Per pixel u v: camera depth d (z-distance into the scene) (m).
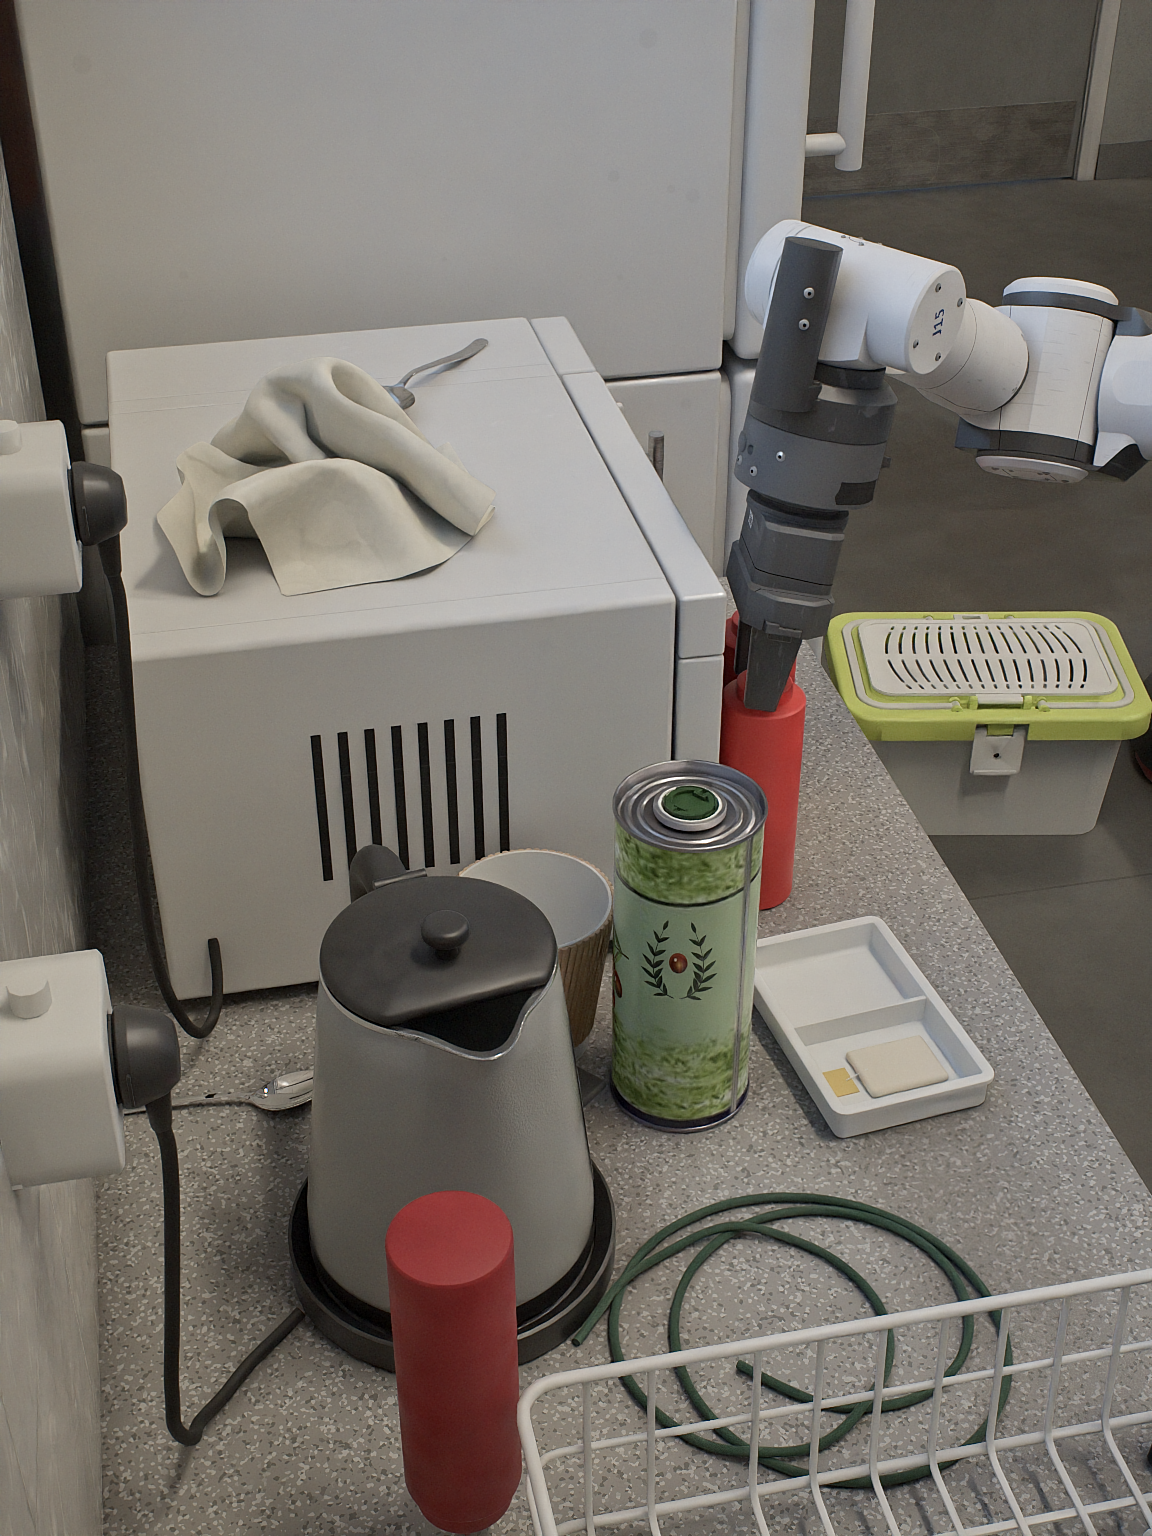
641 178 1.559
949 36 5.207
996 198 5.376
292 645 1.125
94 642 1.946
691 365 1.658
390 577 1.175
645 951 1.102
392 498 1.176
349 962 0.959
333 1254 1.027
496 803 1.216
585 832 1.243
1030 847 2.913
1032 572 3.615
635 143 1.542
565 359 1.463
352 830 1.204
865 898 1.357
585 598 1.159
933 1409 0.935
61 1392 0.853
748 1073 1.213
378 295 1.567
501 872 1.219
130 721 1.044
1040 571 3.618
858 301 1.137
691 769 1.123
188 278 1.527
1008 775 2.868
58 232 1.487
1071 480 1.375
